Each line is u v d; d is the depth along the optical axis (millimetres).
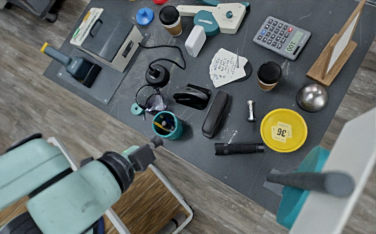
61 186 333
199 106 830
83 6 2207
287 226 400
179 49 895
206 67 868
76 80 903
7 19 2353
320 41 809
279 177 490
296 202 376
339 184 218
